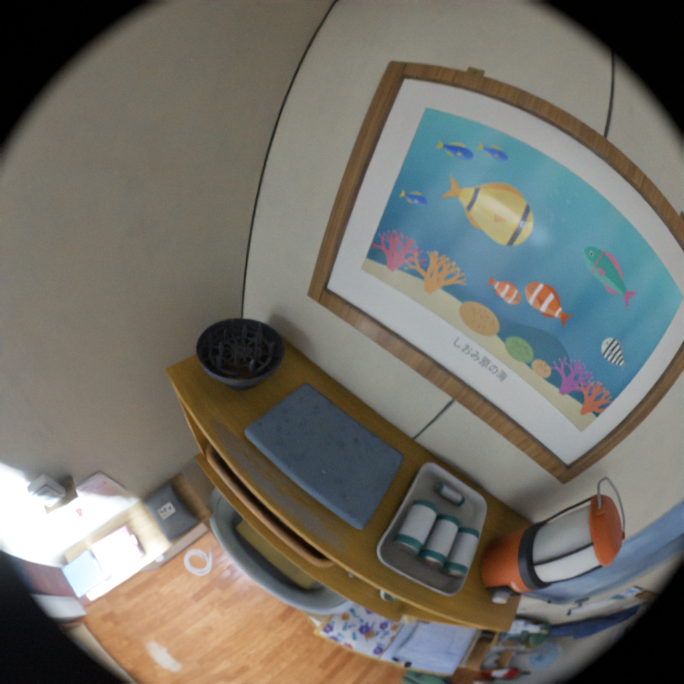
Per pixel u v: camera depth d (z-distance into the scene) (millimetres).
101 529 250
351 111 174
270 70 142
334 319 312
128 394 284
